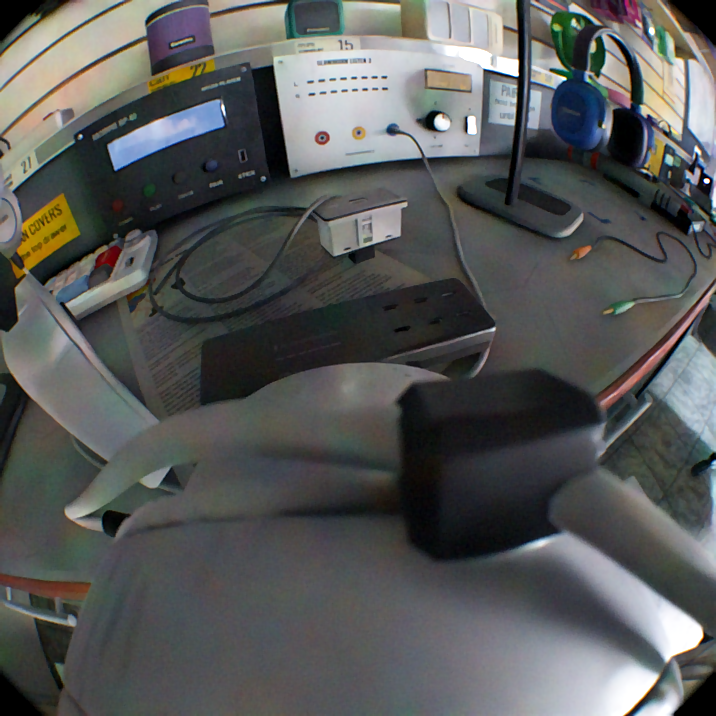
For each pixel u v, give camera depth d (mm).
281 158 331
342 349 136
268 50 206
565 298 180
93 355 70
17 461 116
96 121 174
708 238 315
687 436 881
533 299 180
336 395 56
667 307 172
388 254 217
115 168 226
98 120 174
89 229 276
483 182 291
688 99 371
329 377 63
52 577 74
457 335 138
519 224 248
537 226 232
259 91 257
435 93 295
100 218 275
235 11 210
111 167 223
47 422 138
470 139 359
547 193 282
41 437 130
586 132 216
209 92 217
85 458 124
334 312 152
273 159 329
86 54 137
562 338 158
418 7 209
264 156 298
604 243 233
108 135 194
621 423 239
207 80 205
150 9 137
